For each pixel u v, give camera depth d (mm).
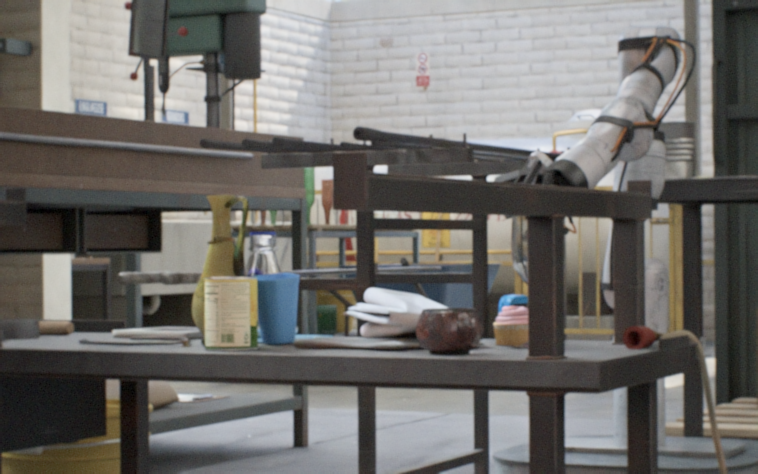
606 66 12670
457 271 8619
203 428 6698
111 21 10977
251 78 5882
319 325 9219
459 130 13157
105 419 3084
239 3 5817
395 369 2390
